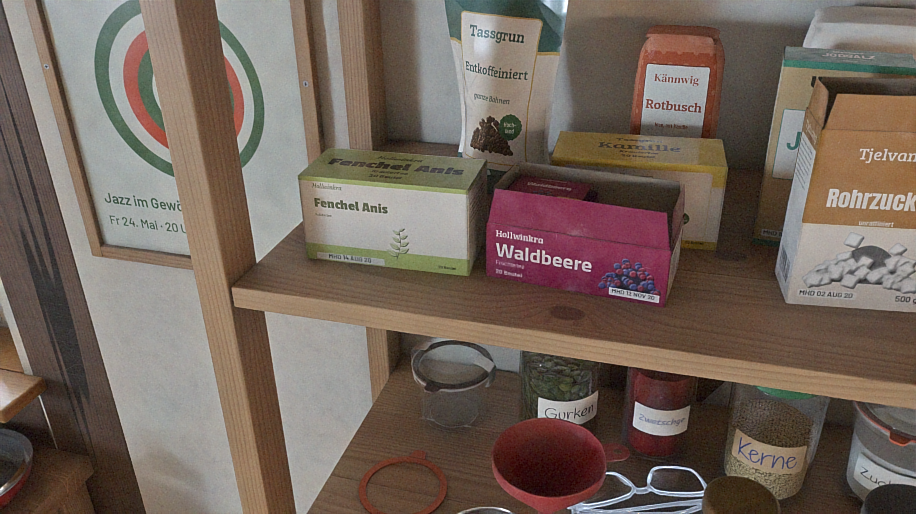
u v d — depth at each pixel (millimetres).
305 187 606
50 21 931
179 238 1028
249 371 643
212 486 1258
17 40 967
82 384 1232
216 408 1171
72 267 1119
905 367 493
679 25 691
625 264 555
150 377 1181
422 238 599
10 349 1320
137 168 995
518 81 676
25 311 1191
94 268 1110
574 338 531
